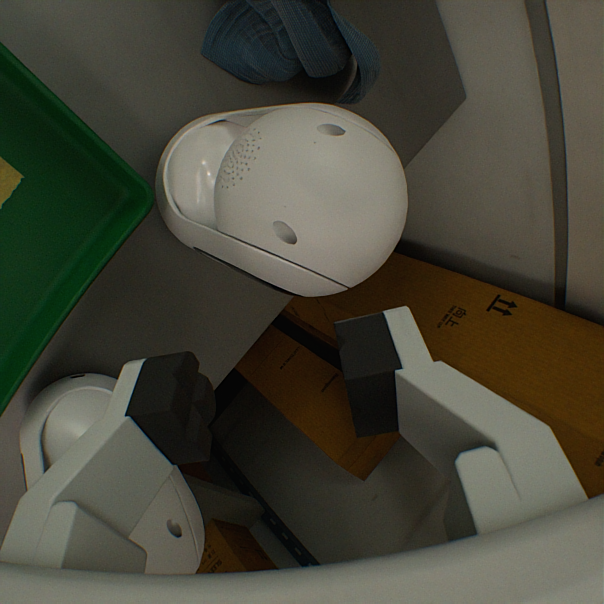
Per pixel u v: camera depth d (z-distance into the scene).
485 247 0.534
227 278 0.241
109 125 0.164
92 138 0.131
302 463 0.915
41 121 0.141
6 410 0.176
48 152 0.148
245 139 0.118
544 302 0.529
